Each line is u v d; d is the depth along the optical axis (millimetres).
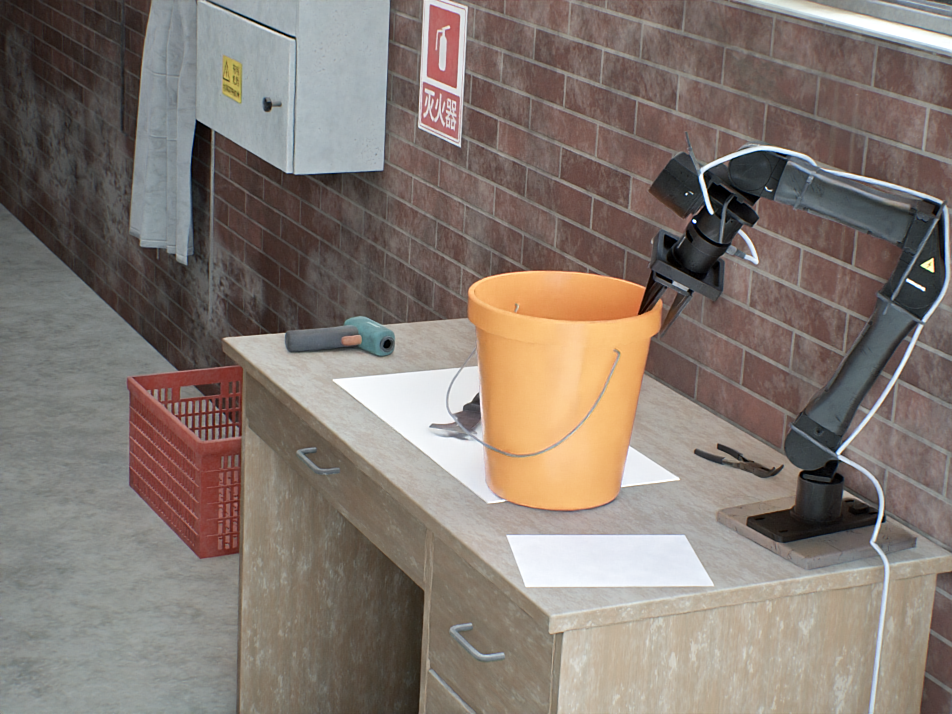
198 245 5559
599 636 2550
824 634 2707
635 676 2592
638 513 2824
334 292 4697
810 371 3026
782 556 2697
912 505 2833
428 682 2911
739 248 3171
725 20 3155
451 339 3571
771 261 3095
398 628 3783
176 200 5496
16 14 7173
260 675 3685
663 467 3006
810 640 2700
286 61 4245
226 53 4575
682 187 2683
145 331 6072
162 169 5541
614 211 3510
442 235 4145
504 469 2813
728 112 3168
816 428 2714
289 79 4242
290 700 3726
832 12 2995
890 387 2662
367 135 4349
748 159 2656
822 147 2955
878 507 2903
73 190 6676
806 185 2634
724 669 2651
